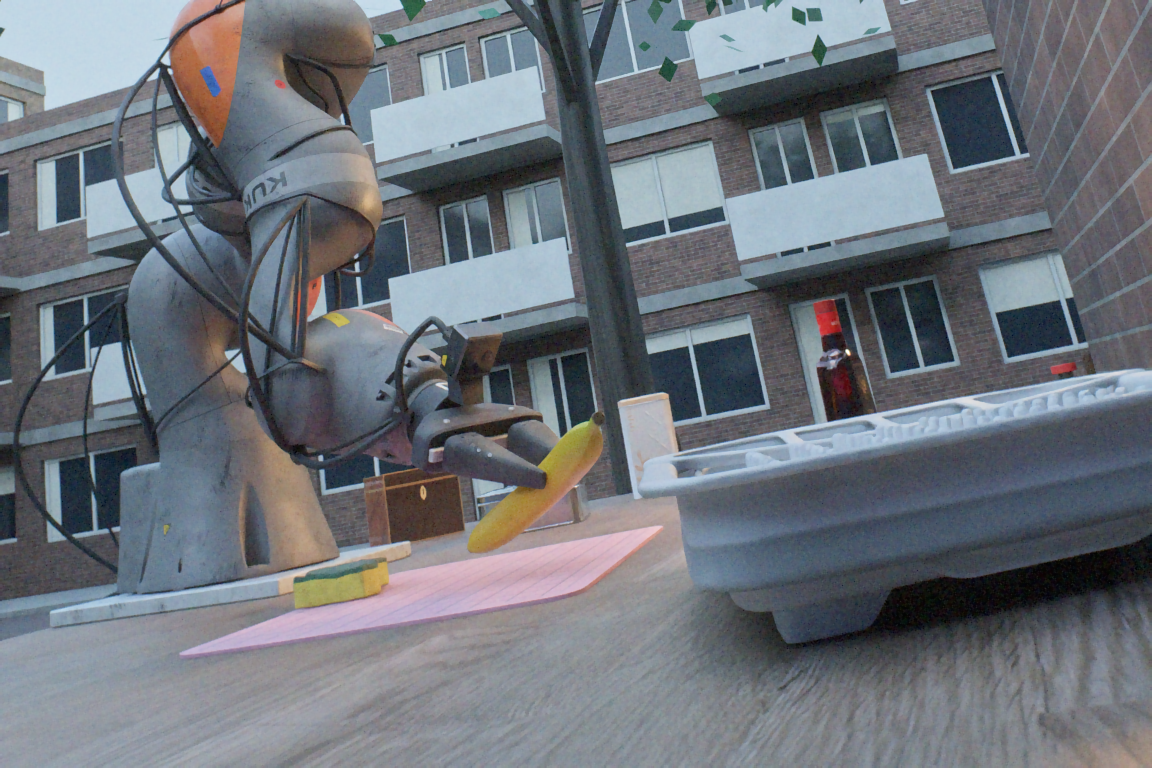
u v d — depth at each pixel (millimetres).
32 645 1088
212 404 1368
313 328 1063
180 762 440
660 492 451
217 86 1161
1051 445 440
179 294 1400
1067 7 1630
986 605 459
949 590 509
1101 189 1743
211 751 450
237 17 1195
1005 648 379
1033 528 430
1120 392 564
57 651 983
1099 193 1770
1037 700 311
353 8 1280
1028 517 431
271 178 1128
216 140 1176
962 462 439
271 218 1113
